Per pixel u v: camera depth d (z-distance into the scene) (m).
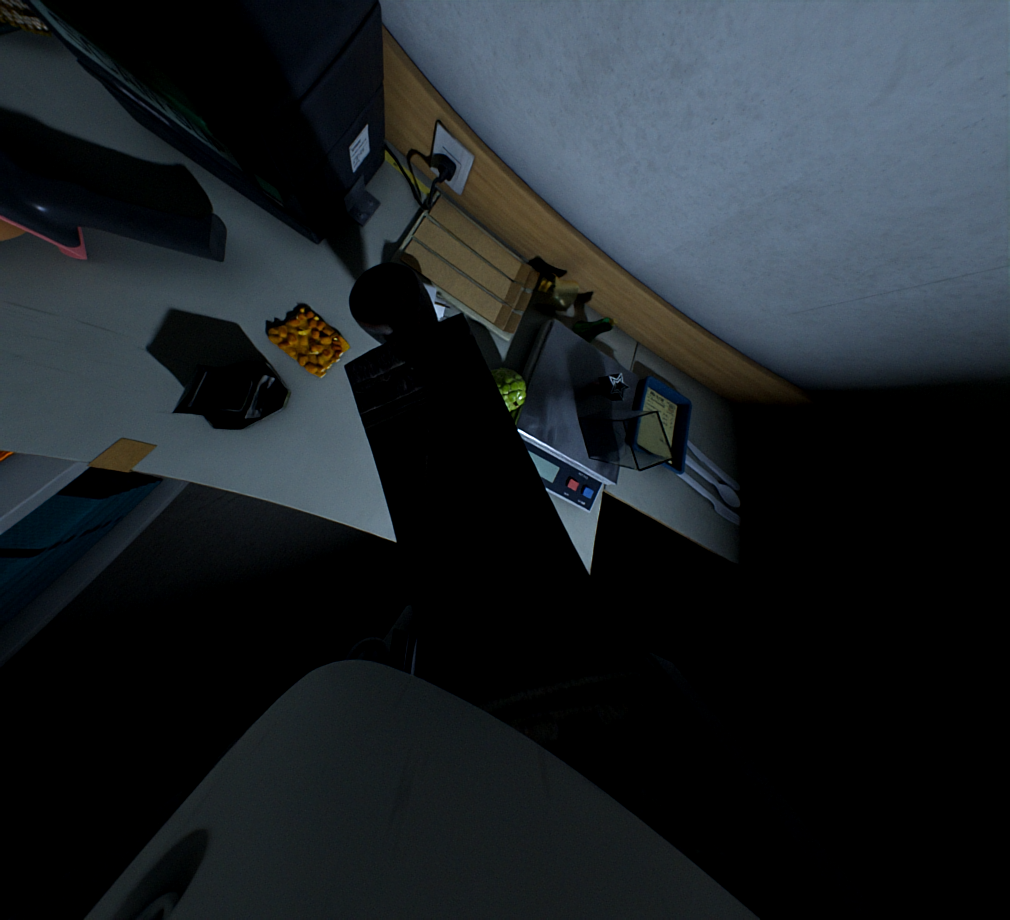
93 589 0.815
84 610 0.809
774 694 1.172
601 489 0.453
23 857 0.774
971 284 0.361
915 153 0.290
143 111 0.280
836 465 0.974
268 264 0.319
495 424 0.081
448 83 0.345
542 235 0.426
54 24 0.248
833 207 0.324
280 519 0.950
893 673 1.260
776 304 0.424
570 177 0.366
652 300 0.453
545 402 0.386
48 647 0.792
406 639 0.069
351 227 0.366
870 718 1.264
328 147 0.279
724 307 0.451
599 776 0.062
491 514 0.076
